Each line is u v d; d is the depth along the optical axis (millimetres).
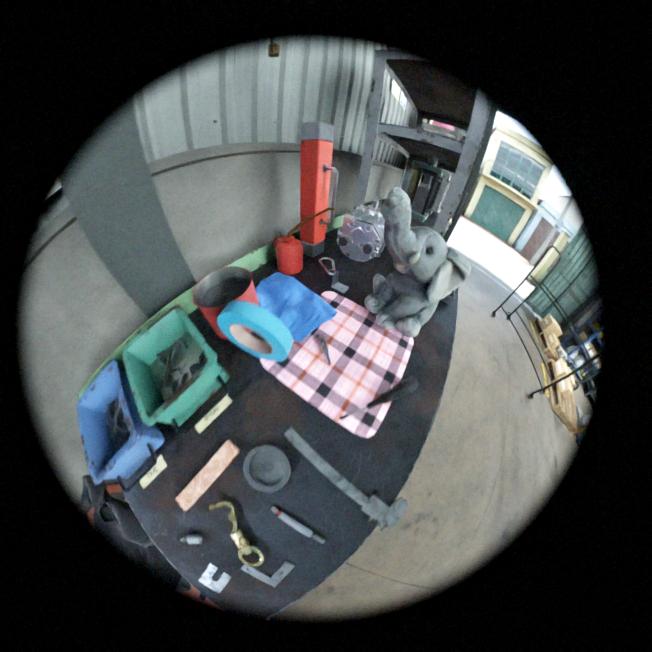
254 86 195
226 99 192
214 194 339
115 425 171
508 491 416
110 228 140
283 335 228
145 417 154
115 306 269
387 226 203
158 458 176
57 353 138
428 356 317
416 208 634
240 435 225
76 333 185
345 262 511
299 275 460
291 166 448
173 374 265
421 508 557
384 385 280
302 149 275
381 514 148
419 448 211
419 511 547
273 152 367
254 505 161
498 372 1075
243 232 495
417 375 292
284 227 624
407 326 302
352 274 473
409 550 385
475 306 1632
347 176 692
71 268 133
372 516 147
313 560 108
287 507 163
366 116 545
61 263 106
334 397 268
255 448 203
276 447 212
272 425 238
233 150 281
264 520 147
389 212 174
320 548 122
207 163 264
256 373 290
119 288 262
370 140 413
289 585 74
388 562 355
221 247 464
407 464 197
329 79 265
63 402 153
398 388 252
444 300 423
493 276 2304
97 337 244
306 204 391
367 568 347
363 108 489
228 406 251
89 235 111
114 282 244
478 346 1261
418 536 437
